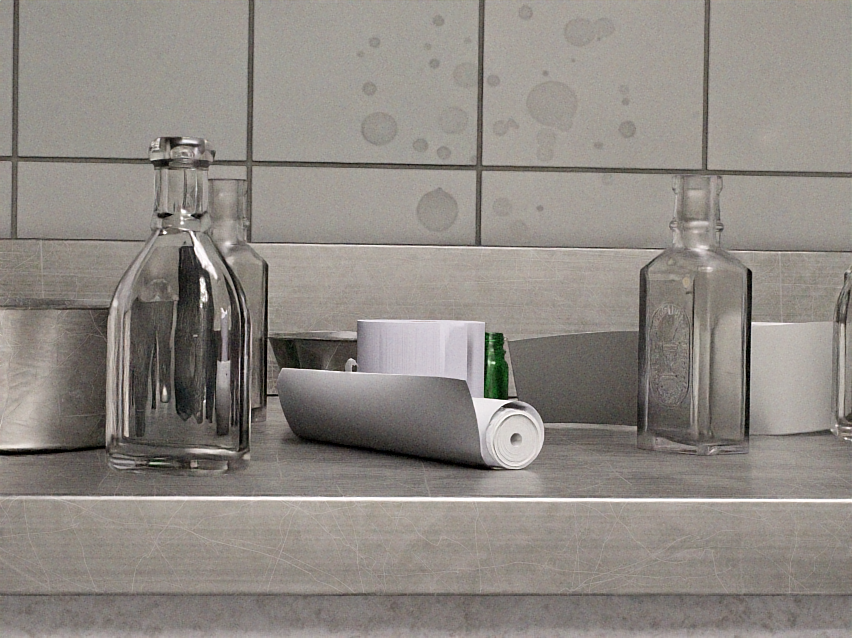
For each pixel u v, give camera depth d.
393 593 0.825
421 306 1.435
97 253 1.414
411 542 0.824
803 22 1.471
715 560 0.835
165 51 1.431
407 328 1.097
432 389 0.951
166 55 1.431
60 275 1.412
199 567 0.817
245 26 1.435
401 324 1.098
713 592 0.837
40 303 1.119
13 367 0.951
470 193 1.452
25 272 1.410
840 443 1.105
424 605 0.851
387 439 0.994
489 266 1.439
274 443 1.053
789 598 0.865
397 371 1.099
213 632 0.844
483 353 1.123
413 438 0.972
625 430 1.173
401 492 0.833
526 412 0.937
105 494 0.815
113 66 1.428
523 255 1.441
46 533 0.811
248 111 1.439
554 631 0.856
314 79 1.440
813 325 1.162
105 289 1.415
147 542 0.814
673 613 0.861
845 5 1.474
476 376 1.113
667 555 0.834
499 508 0.827
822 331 1.168
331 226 1.444
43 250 1.411
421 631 0.851
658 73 1.463
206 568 0.817
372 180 1.446
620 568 0.832
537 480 0.888
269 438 1.083
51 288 1.412
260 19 1.436
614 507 0.831
